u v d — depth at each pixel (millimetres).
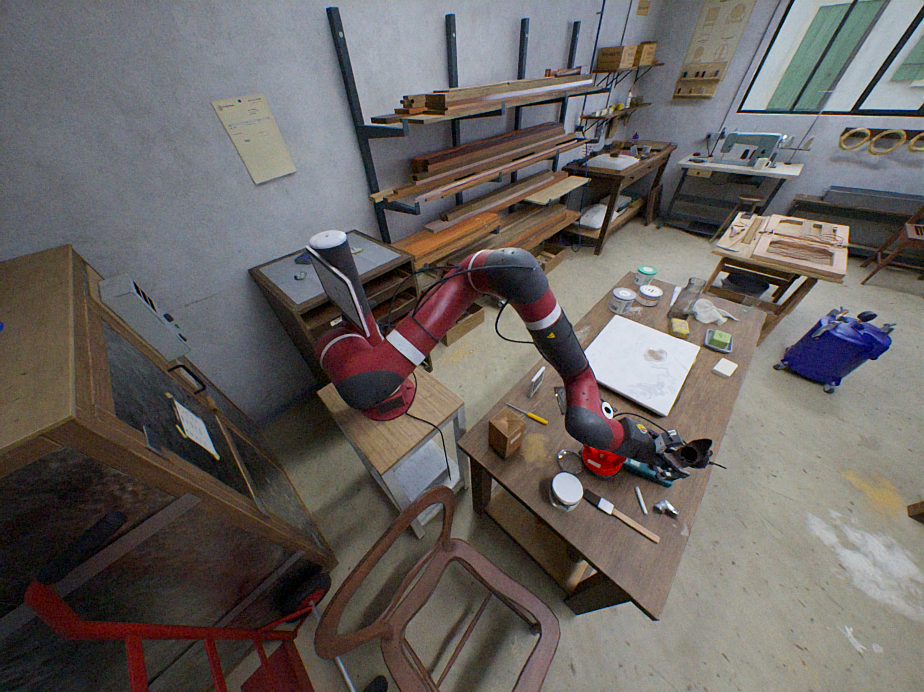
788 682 1048
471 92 1491
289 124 1339
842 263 1824
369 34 1400
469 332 2538
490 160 2074
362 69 1444
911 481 1496
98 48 916
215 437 1045
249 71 1172
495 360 2279
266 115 1268
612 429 695
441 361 2304
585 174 3038
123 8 916
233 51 1118
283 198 1454
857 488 1487
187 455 758
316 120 1405
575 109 2863
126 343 902
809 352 1883
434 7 1549
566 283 3009
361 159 1636
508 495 1410
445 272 2136
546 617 877
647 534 764
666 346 1207
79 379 560
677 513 787
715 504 1471
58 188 980
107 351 754
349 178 1636
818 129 2858
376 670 1127
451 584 1302
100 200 1053
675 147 3511
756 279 2459
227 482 869
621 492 851
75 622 538
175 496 658
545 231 2716
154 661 840
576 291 2894
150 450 611
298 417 1997
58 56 876
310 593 1178
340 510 1552
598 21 2521
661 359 1157
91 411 528
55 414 472
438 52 1671
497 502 1390
